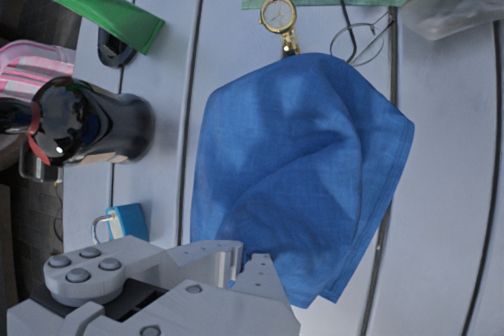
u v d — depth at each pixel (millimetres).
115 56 239
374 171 181
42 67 915
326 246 144
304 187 161
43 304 60
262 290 88
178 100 227
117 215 213
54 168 1137
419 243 173
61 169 1172
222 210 177
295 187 163
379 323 180
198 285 75
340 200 154
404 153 175
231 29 213
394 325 177
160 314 59
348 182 148
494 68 155
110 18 178
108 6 169
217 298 69
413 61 173
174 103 228
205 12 220
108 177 252
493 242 157
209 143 197
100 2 161
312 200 161
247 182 178
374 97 171
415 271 174
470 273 161
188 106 230
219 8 216
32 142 160
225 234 153
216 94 197
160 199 233
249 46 208
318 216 159
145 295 73
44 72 937
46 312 58
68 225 271
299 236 140
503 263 154
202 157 203
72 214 269
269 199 162
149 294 73
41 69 918
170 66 229
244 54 210
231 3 213
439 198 169
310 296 156
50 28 1320
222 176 184
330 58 158
